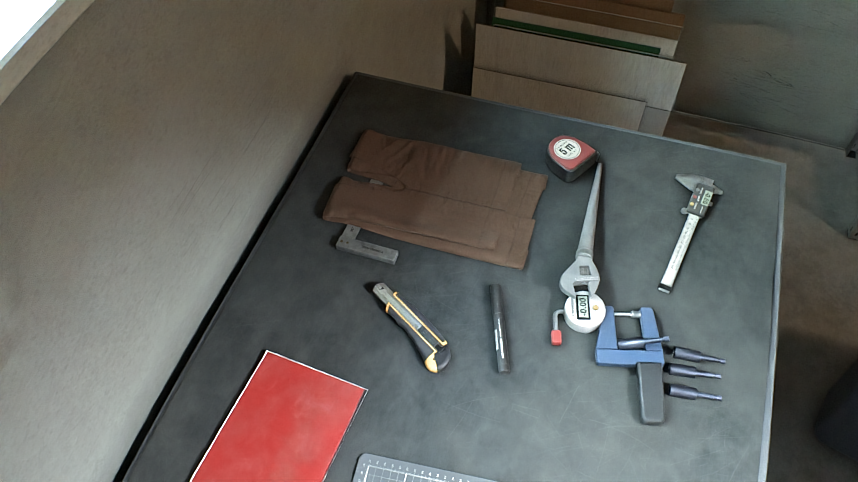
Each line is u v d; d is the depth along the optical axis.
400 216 1.048
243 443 0.862
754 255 1.010
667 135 2.365
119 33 0.680
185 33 0.786
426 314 0.966
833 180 2.237
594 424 0.871
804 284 2.016
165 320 0.897
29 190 0.615
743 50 2.134
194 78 0.826
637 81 1.751
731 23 2.069
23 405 0.668
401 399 0.895
